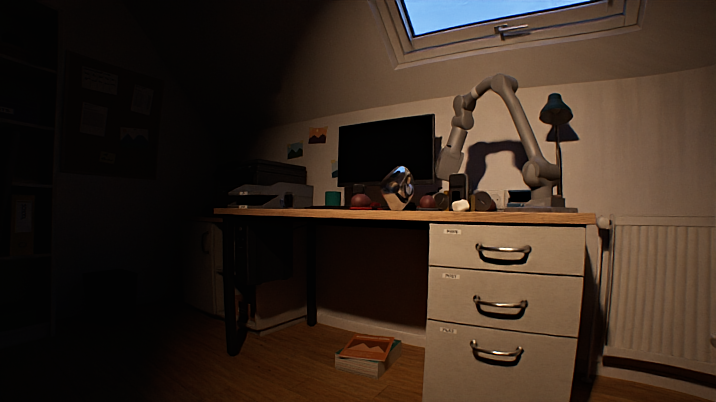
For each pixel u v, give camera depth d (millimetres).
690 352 1000
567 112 1220
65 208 1737
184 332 1700
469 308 861
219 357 1439
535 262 776
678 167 1119
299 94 2020
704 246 988
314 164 2114
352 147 1689
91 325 1639
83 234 1821
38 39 1609
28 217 1397
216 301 1931
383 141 1595
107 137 1927
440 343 900
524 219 784
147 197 2200
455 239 888
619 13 1130
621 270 1134
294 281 1983
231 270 1484
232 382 1219
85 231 1831
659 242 1064
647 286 1081
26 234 1392
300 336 1808
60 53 1484
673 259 1035
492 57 1414
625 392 1093
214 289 1931
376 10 1505
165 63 2257
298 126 2199
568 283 731
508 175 1498
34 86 1594
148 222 2208
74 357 1272
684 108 1109
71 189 1763
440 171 1233
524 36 1346
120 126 1997
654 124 1163
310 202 1634
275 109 2193
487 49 1444
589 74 1275
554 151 1387
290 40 1748
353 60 1707
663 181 1146
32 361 1235
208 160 2660
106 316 1665
